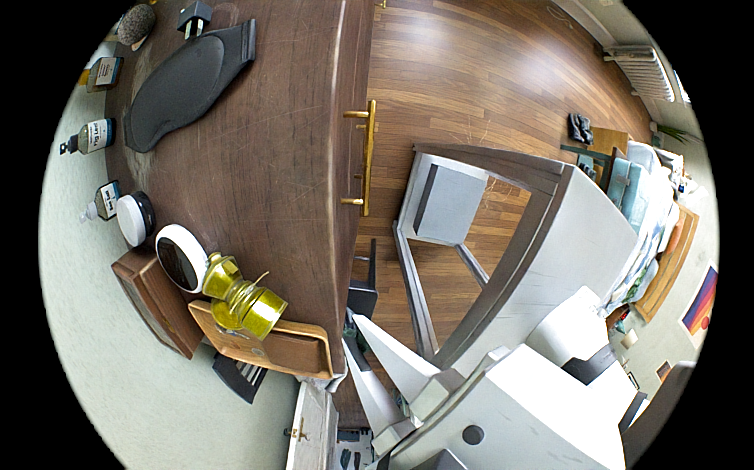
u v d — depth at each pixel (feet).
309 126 0.422
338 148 0.747
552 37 1.515
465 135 2.857
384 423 0.235
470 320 0.890
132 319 0.556
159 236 0.463
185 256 0.506
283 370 0.912
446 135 2.870
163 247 0.484
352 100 0.971
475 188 2.497
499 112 2.611
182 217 0.512
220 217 0.525
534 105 2.452
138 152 0.334
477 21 1.731
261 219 0.537
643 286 2.615
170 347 0.648
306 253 0.599
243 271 0.633
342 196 0.999
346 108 0.809
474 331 0.824
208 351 1.362
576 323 0.615
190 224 0.529
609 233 0.531
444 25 1.865
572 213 0.483
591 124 2.377
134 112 0.237
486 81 2.351
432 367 0.250
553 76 2.042
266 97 0.372
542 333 0.752
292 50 0.315
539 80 2.165
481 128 2.781
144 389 0.432
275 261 0.612
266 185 0.489
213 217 0.523
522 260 0.643
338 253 0.983
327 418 6.756
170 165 0.413
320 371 0.910
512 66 2.125
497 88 2.392
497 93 2.440
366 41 1.223
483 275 2.457
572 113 2.367
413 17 1.816
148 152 0.365
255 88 0.354
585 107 2.206
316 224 0.553
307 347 0.751
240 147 0.429
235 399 1.567
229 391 1.509
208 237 0.559
